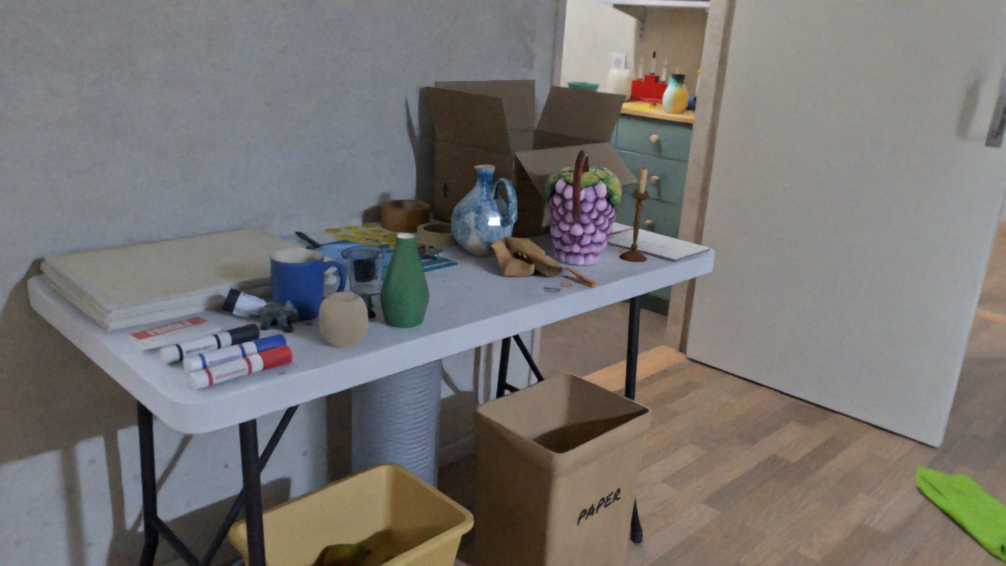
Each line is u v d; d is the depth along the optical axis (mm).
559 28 2135
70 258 1366
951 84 2315
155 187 1510
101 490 1594
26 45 1309
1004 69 2221
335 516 1542
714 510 2142
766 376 2880
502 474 1716
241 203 1639
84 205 1432
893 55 2403
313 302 1254
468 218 1600
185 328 1178
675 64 3753
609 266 1632
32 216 1379
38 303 1327
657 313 3573
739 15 2699
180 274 1320
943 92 2332
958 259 2387
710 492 2224
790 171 2679
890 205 2486
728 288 2917
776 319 2813
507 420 1833
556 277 1542
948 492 2294
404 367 1208
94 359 1174
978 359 3280
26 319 1415
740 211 2828
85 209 1435
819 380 2748
